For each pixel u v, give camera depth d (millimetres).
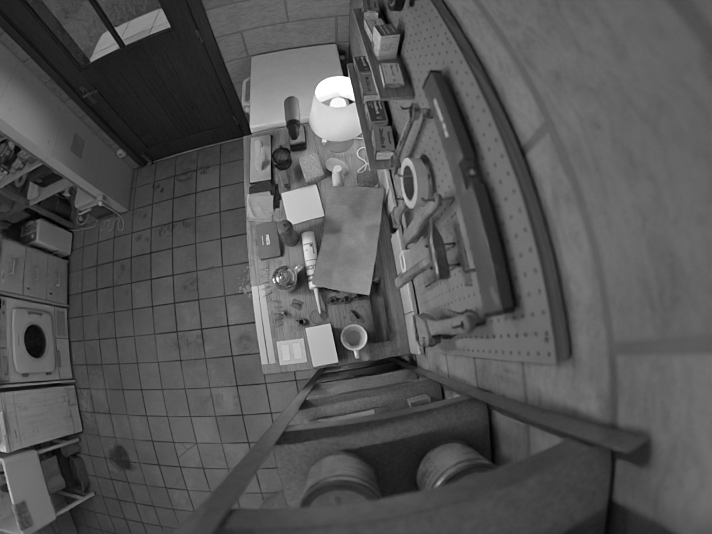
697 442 131
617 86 184
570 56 227
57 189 1608
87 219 2205
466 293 594
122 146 1951
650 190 184
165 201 2251
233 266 2173
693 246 147
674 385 166
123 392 1966
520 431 461
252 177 1338
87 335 2027
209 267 2167
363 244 1282
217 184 2283
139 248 2176
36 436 1304
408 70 664
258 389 2028
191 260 2172
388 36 610
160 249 2179
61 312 1958
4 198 1462
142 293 2114
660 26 115
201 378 2023
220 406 1993
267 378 2044
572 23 202
